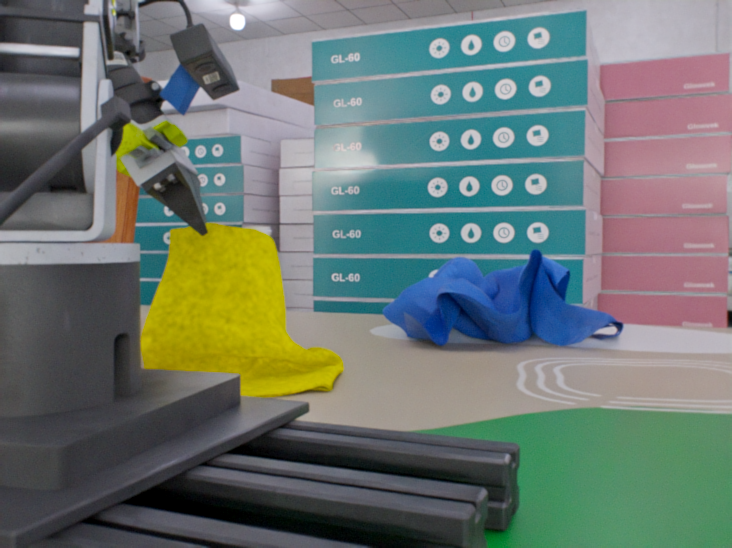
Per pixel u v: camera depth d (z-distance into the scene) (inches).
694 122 60.31
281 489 10.27
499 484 11.56
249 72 395.48
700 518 12.22
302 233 84.90
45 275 11.16
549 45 49.06
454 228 51.68
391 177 53.58
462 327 35.11
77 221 11.86
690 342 34.23
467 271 36.75
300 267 84.89
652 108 61.56
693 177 60.38
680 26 312.93
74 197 11.83
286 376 24.53
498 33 50.29
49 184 12.94
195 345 23.95
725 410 20.18
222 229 25.31
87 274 11.59
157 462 10.67
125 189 32.61
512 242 50.12
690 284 61.11
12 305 10.99
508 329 31.97
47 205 11.73
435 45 51.97
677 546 11.09
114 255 12.06
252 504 10.44
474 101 50.96
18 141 12.34
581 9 48.29
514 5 338.15
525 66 49.50
